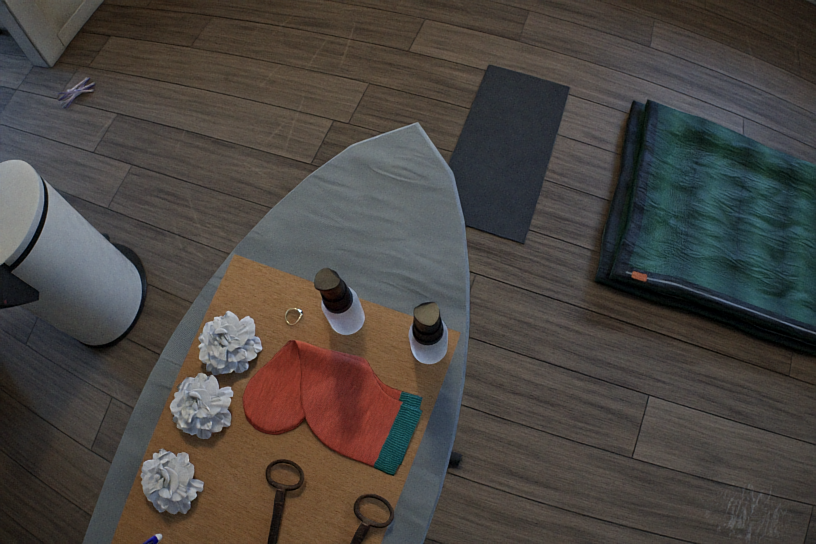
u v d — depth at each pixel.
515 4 2.065
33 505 1.431
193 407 0.623
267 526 0.595
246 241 0.732
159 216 1.787
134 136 1.925
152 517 0.601
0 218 1.119
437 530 1.391
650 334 1.555
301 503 0.605
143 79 2.033
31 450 1.501
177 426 0.640
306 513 0.600
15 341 1.644
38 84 2.096
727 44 1.969
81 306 1.396
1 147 1.977
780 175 1.663
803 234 1.593
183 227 1.765
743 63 1.929
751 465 1.384
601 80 1.904
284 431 0.636
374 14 2.074
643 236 1.596
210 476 0.619
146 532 0.593
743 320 1.512
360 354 0.668
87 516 1.422
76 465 1.483
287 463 0.616
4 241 1.097
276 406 0.644
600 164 1.772
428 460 0.618
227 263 0.722
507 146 1.805
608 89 1.888
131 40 2.133
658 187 1.660
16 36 1.948
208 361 0.661
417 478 0.611
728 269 1.565
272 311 0.693
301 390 0.645
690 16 2.030
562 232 1.689
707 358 1.515
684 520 1.347
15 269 1.129
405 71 1.952
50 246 1.201
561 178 1.759
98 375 1.590
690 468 1.401
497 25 2.022
